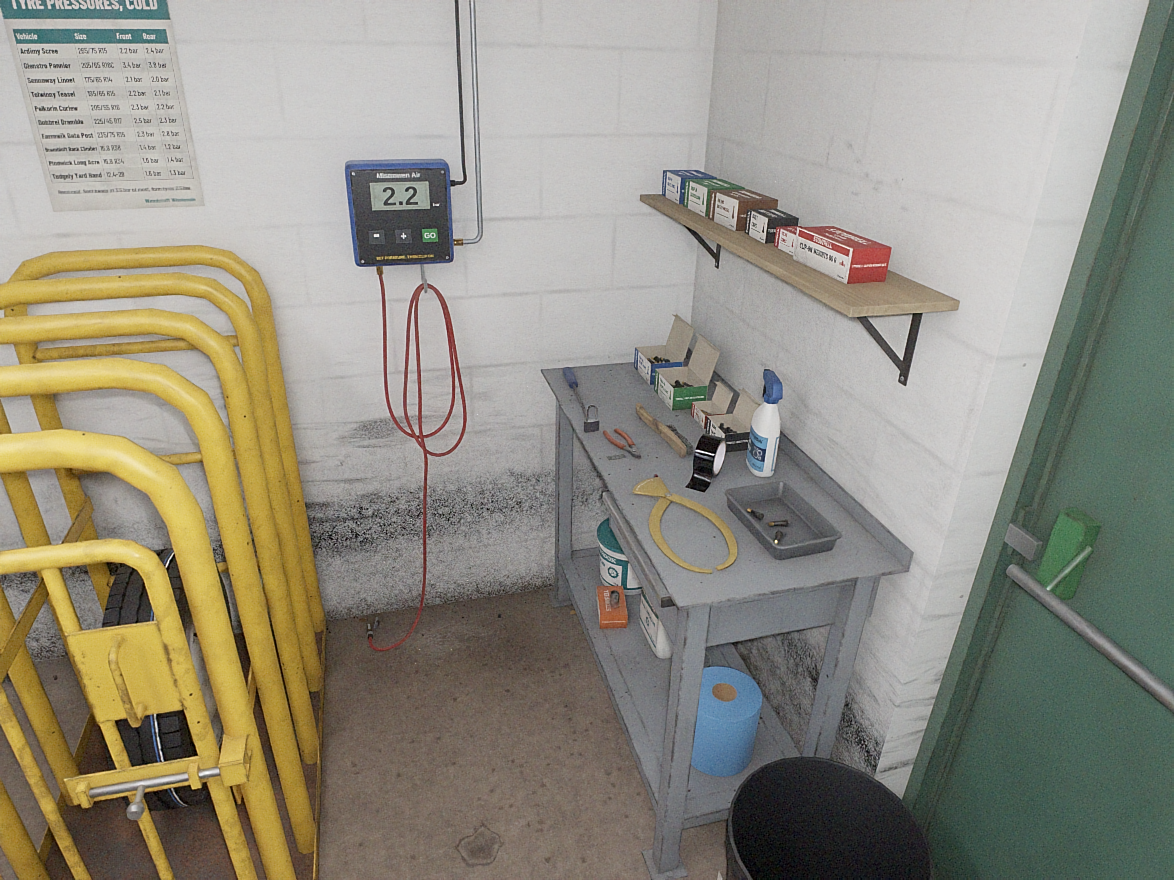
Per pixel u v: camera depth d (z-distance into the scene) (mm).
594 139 2173
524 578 2811
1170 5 1018
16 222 1890
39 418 2060
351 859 1882
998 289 1247
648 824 1990
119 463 1050
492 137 2100
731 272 2189
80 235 1942
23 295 1666
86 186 1893
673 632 1582
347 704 2330
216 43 1834
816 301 1778
